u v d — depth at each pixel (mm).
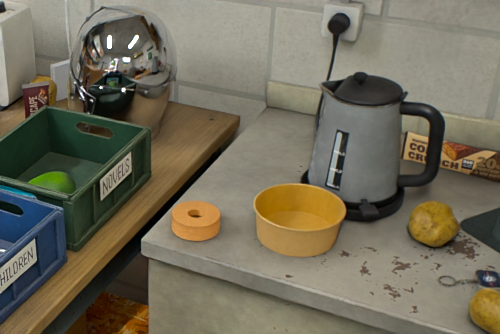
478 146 1663
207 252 1429
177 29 1946
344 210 1402
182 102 2037
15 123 1975
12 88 2015
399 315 1265
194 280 1488
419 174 1458
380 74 1736
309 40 1783
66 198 1459
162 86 1741
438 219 1382
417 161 1627
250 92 1922
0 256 1321
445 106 1695
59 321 1514
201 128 1895
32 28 2021
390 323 1278
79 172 1740
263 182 1608
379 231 1449
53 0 2096
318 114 1738
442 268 1353
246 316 1463
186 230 1452
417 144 1609
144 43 1690
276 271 1373
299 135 1757
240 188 1595
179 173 1734
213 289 1474
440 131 1393
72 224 1483
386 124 1406
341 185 1467
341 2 1686
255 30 1841
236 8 1840
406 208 1504
